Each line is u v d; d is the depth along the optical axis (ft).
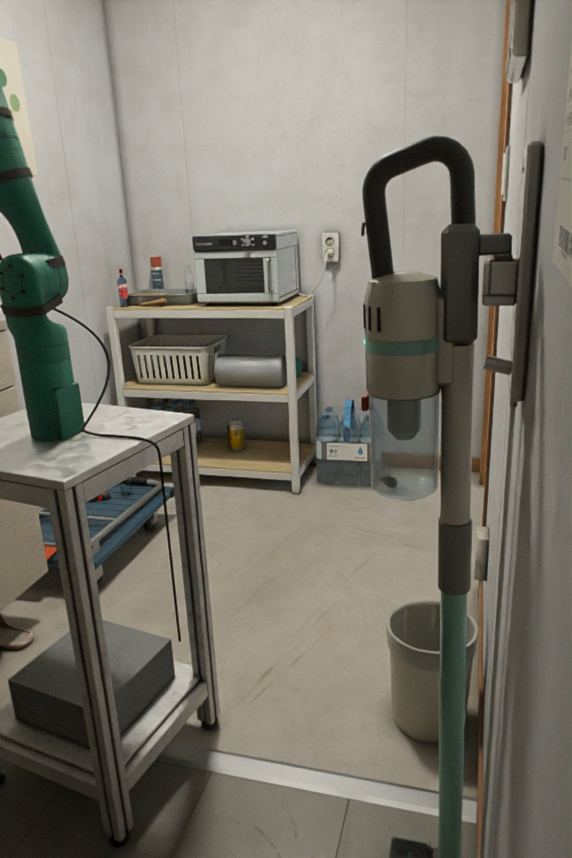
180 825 4.322
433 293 2.479
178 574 7.312
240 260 9.407
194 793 4.555
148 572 7.379
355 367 9.709
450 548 2.796
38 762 4.284
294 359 8.642
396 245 9.015
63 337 3.913
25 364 3.866
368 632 6.184
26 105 7.615
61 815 4.431
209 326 10.116
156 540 8.091
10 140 3.637
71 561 3.529
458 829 3.295
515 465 2.788
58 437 4.000
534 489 1.946
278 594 6.853
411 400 2.566
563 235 1.536
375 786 4.533
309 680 5.592
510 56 3.327
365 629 6.229
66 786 4.227
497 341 5.782
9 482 3.562
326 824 4.285
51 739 4.414
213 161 9.312
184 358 9.520
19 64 7.468
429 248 8.914
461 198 2.380
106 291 9.453
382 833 4.207
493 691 3.000
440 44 8.130
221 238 8.421
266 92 8.838
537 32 2.760
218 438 10.595
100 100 9.074
